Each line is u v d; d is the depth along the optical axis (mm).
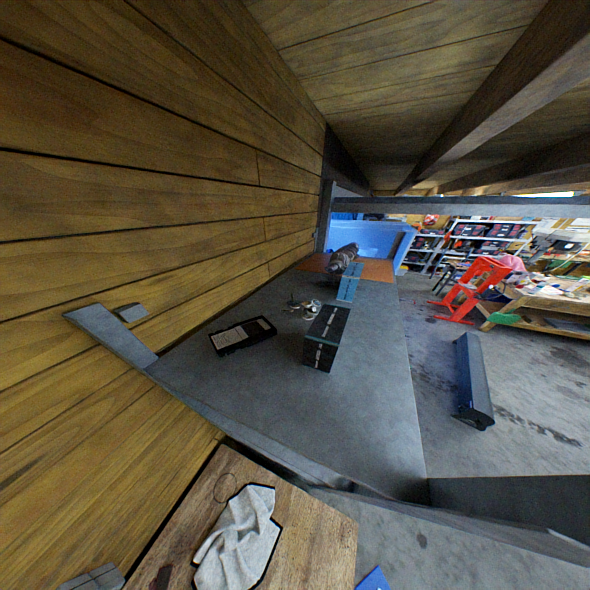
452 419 1401
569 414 1441
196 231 337
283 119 464
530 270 3814
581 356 1999
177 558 462
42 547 265
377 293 562
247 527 502
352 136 854
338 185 1146
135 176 233
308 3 290
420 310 2846
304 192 717
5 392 191
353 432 219
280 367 305
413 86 490
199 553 457
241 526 492
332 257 660
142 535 462
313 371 298
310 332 256
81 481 288
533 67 263
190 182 299
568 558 78
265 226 538
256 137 399
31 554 256
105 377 272
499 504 114
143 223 256
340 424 227
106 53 183
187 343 356
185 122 266
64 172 182
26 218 170
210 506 541
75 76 171
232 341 340
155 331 323
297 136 555
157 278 298
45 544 268
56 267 196
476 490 131
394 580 799
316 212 920
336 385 276
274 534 495
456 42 358
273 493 562
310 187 753
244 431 476
